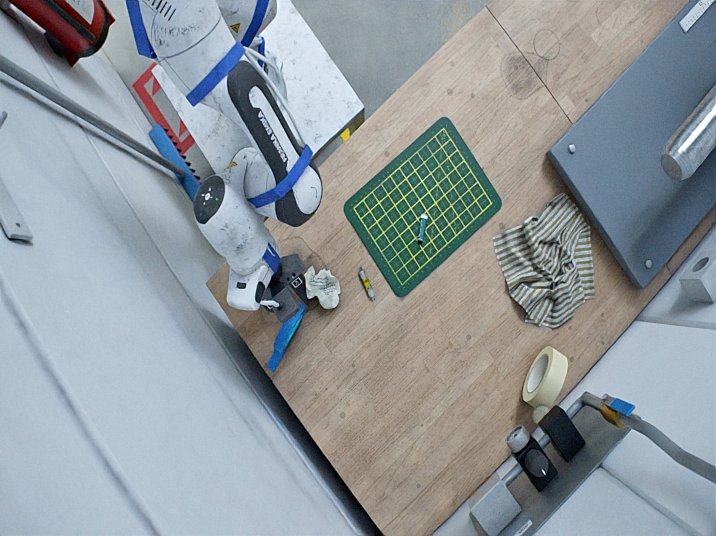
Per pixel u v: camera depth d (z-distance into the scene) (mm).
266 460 961
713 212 1145
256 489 838
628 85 1103
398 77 2065
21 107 891
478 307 1141
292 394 1137
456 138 1148
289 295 955
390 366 1138
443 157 1147
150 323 874
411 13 2072
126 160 1377
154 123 2063
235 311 1142
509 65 1156
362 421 1135
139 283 938
